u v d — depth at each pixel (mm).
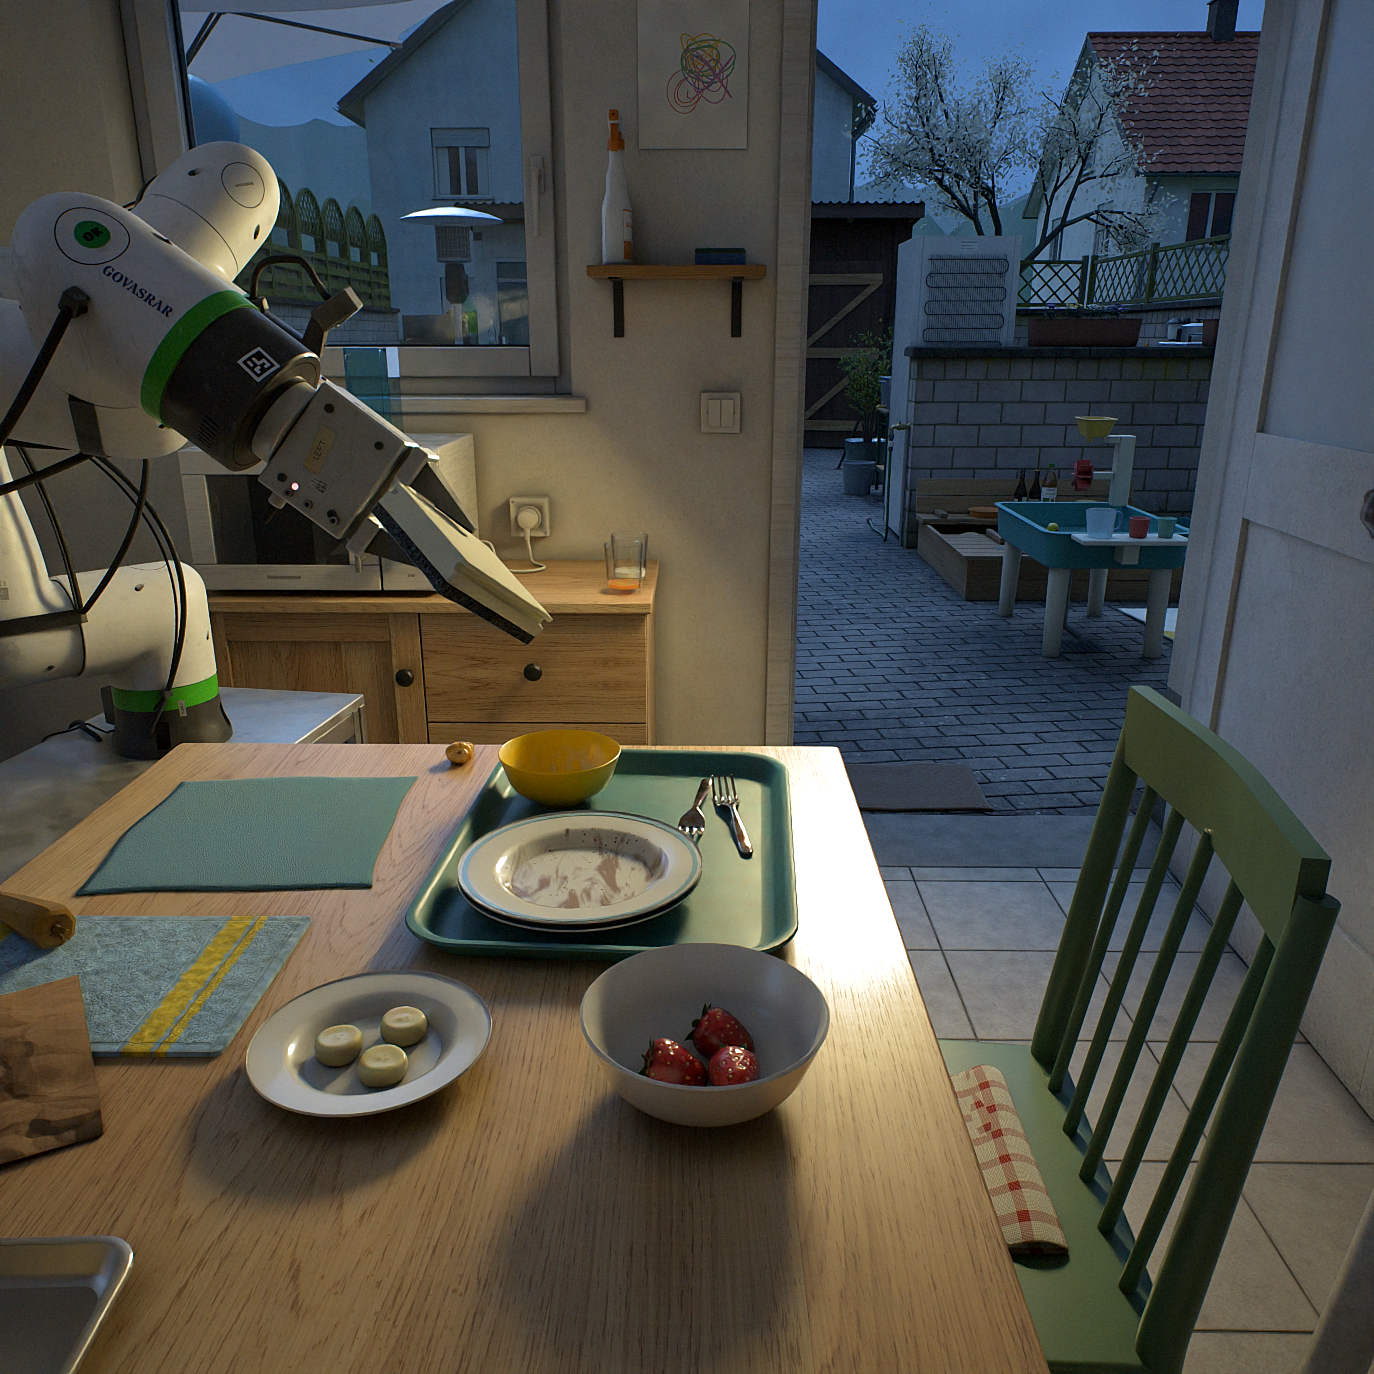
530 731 2073
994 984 2120
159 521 1322
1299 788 2007
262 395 714
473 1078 679
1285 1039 733
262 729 1587
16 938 828
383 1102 630
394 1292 527
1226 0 26074
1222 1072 813
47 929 802
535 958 806
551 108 2220
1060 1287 896
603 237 2074
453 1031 701
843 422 12183
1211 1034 1968
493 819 1032
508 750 1086
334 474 742
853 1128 636
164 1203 581
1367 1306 618
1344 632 1867
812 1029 659
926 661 4232
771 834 999
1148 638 4266
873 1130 634
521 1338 502
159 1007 743
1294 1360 1341
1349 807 1843
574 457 2310
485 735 2077
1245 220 2372
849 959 809
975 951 2233
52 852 976
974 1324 510
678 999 718
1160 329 9881
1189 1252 793
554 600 1997
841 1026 730
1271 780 2111
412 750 1217
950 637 4570
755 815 1044
